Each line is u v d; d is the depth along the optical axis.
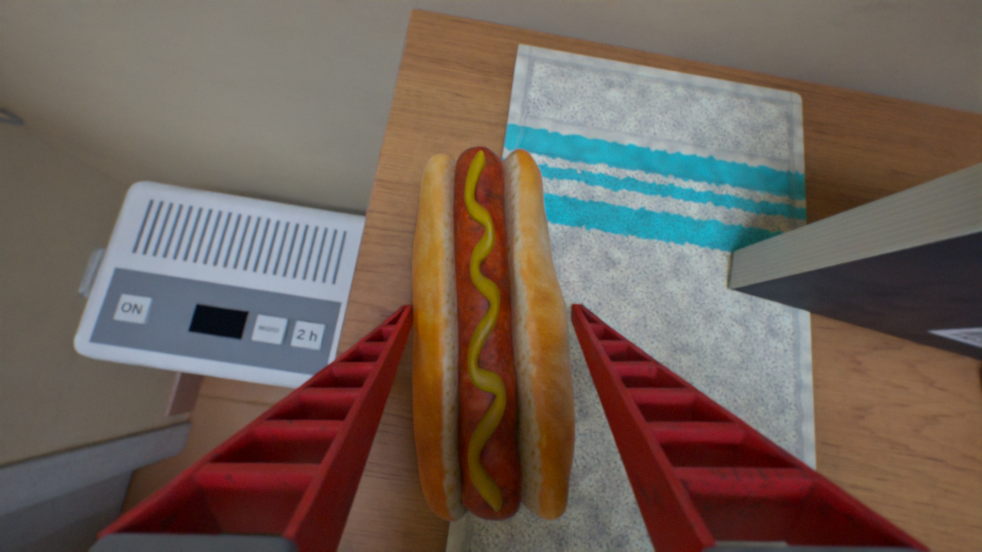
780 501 0.072
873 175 0.218
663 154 0.207
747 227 0.202
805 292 0.171
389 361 0.119
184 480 0.073
